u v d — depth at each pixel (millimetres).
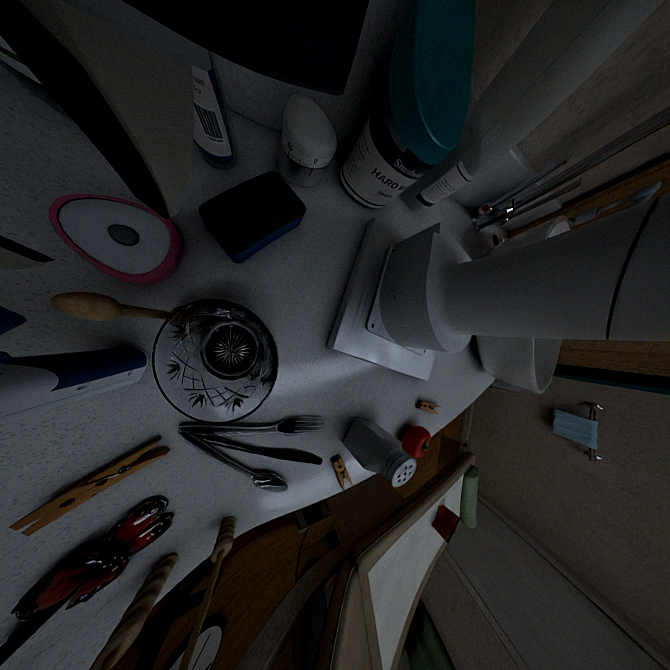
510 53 160
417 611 1254
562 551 1448
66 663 131
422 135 111
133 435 128
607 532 1242
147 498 135
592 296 69
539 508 1471
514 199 300
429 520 819
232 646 1019
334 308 212
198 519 154
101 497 124
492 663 1150
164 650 868
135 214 104
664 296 62
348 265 216
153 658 713
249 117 148
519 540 1531
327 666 470
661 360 356
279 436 193
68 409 112
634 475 1095
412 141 116
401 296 176
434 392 309
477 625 1224
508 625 1234
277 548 1109
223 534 150
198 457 154
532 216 413
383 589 665
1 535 111
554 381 1225
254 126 153
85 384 85
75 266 109
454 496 940
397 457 158
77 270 110
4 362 70
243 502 175
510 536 1549
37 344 106
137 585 139
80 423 115
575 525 1339
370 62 132
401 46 99
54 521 117
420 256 160
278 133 164
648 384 830
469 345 361
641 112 253
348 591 545
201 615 119
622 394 1038
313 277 199
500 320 109
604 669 1181
